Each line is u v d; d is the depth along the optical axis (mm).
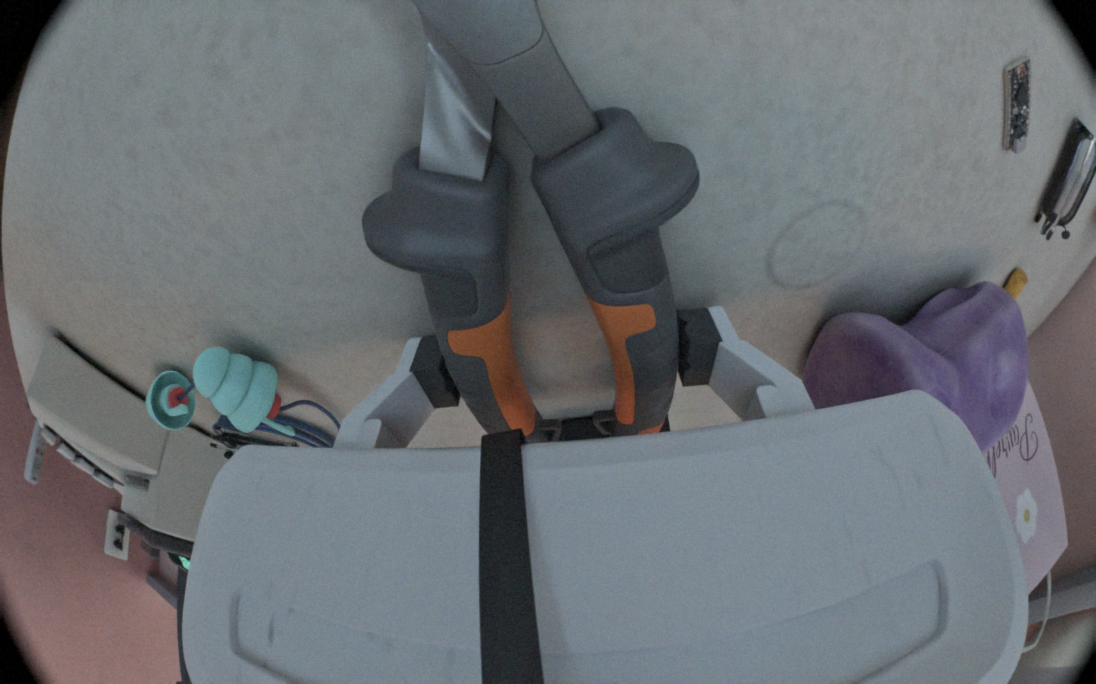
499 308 76
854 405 61
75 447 106
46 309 54
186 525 150
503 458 64
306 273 86
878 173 63
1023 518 86
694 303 110
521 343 124
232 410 99
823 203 74
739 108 56
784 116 56
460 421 180
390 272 90
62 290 53
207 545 54
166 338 98
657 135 63
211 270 77
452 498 61
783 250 90
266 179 59
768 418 65
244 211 64
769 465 56
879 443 53
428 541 56
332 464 69
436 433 194
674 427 209
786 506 50
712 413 195
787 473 54
